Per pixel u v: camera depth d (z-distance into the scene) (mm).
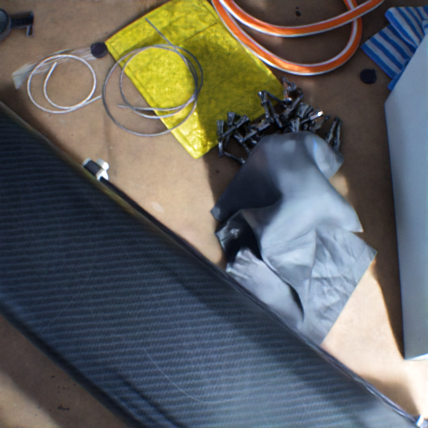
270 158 812
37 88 952
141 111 944
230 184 886
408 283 840
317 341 835
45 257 716
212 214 896
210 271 743
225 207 897
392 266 882
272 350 694
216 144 928
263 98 935
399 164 890
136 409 674
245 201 888
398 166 894
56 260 716
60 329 693
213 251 881
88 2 1005
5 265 711
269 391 678
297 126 901
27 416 800
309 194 791
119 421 804
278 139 819
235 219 880
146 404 671
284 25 1003
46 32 985
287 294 857
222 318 702
